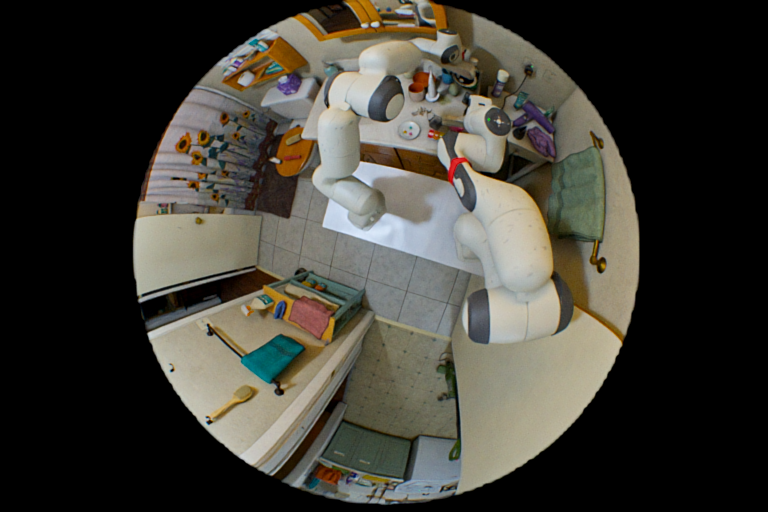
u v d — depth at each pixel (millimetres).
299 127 1367
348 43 602
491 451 339
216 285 2449
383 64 295
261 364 720
